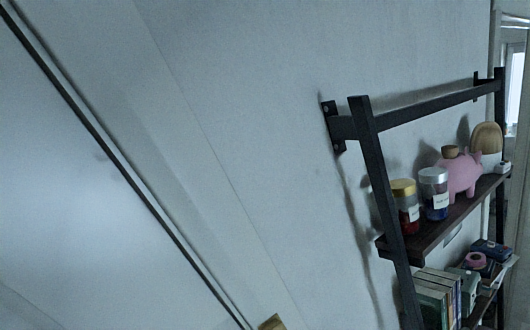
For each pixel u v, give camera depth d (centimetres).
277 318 39.7
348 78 40.8
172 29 24.5
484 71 76.5
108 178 23.9
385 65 46.1
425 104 46.6
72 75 20.2
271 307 38.6
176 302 30.5
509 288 223.1
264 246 35.4
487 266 86.4
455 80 65.3
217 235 30.5
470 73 70.4
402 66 49.5
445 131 67.8
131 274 26.8
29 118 19.9
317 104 37.8
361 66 42.2
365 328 61.8
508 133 405.6
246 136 31.6
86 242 23.8
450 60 61.4
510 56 351.8
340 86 40.1
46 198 21.4
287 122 35.1
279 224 37.9
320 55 36.3
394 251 49.0
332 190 43.9
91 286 24.7
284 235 39.0
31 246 21.5
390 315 69.4
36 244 21.6
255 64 30.5
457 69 64.8
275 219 37.2
